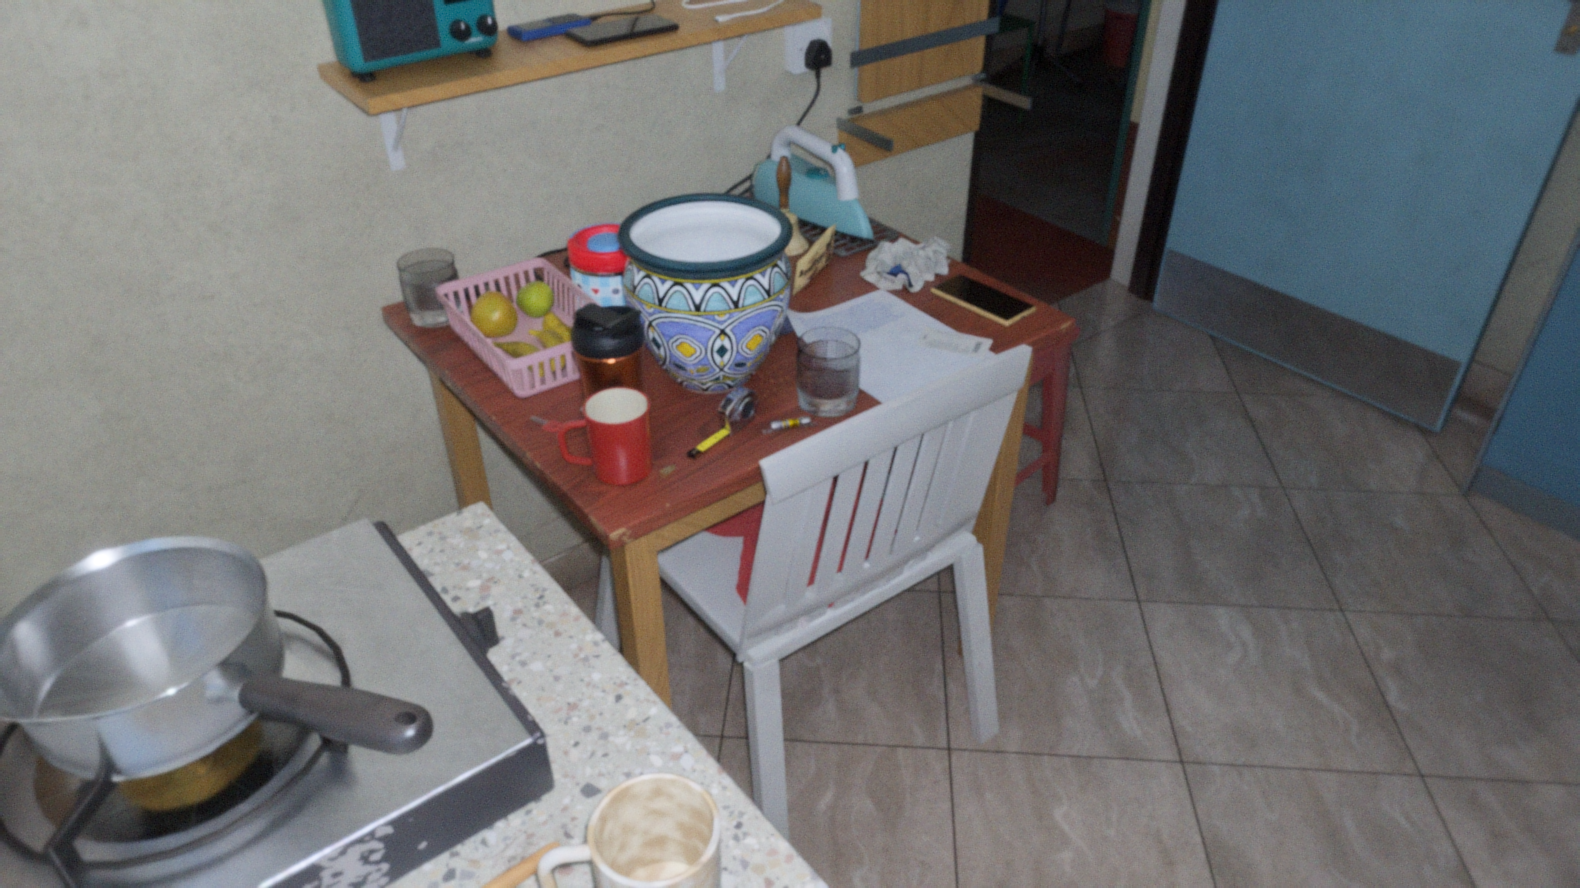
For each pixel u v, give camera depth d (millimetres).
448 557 1031
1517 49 2310
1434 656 2150
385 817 711
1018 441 1842
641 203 1978
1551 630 2207
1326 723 2016
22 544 1588
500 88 1715
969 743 1978
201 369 1630
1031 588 2305
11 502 1552
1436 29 2411
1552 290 2258
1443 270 2589
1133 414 2829
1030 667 2126
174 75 1435
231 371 1659
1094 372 2993
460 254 1803
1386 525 2470
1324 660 2141
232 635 779
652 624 1474
